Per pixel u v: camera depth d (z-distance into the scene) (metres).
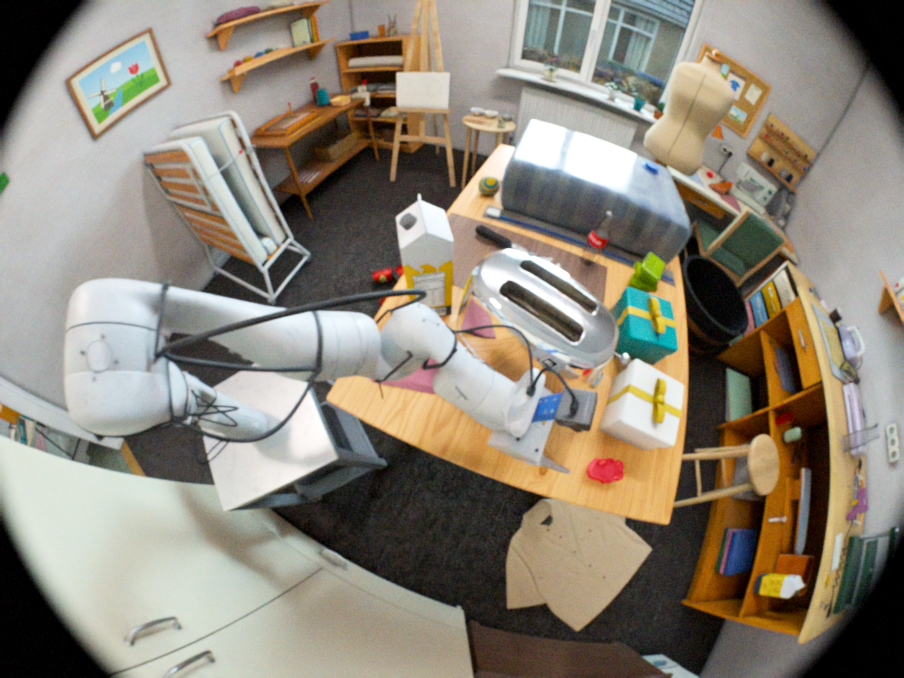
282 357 0.211
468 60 1.800
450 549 1.042
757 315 1.295
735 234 1.196
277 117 1.619
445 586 0.946
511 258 0.480
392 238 1.952
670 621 0.714
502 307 0.436
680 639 0.621
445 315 0.641
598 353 0.403
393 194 2.223
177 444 1.129
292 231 1.999
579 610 0.845
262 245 1.393
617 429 0.478
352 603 0.609
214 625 0.220
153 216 1.082
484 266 0.470
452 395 0.353
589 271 0.730
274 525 0.866
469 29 1.540
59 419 0.514
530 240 0.776
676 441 0.501
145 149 0.821
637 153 1.905
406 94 1.680
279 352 0.208
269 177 1.921
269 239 1.409
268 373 0.707
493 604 0.897
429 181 2.330
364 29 1.693
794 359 1.046
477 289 0.458
